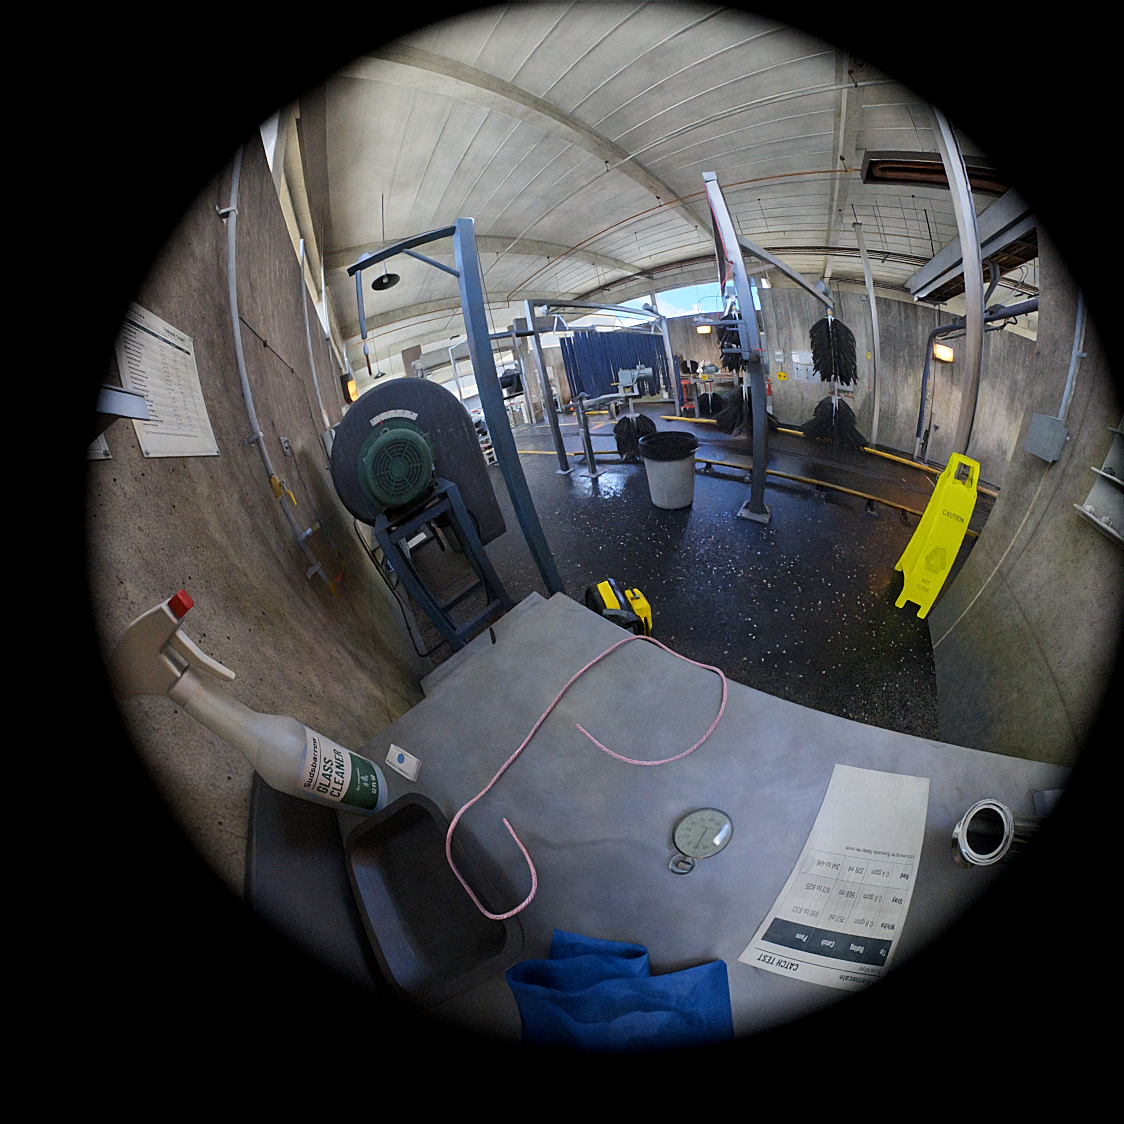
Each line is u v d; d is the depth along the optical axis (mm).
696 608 1347
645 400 9085
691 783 141
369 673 446
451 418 1110
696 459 2893
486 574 1099
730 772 139
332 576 536
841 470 2352
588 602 1212
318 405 817
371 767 112
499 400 875
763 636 1076
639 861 78
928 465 1994
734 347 1318
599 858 83
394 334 4618
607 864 78
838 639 872
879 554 1175
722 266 2022
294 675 150
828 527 1597
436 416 1042
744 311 1150
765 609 1208
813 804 75
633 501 2513
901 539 1173
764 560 1517
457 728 206
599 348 3260
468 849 75
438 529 2878
